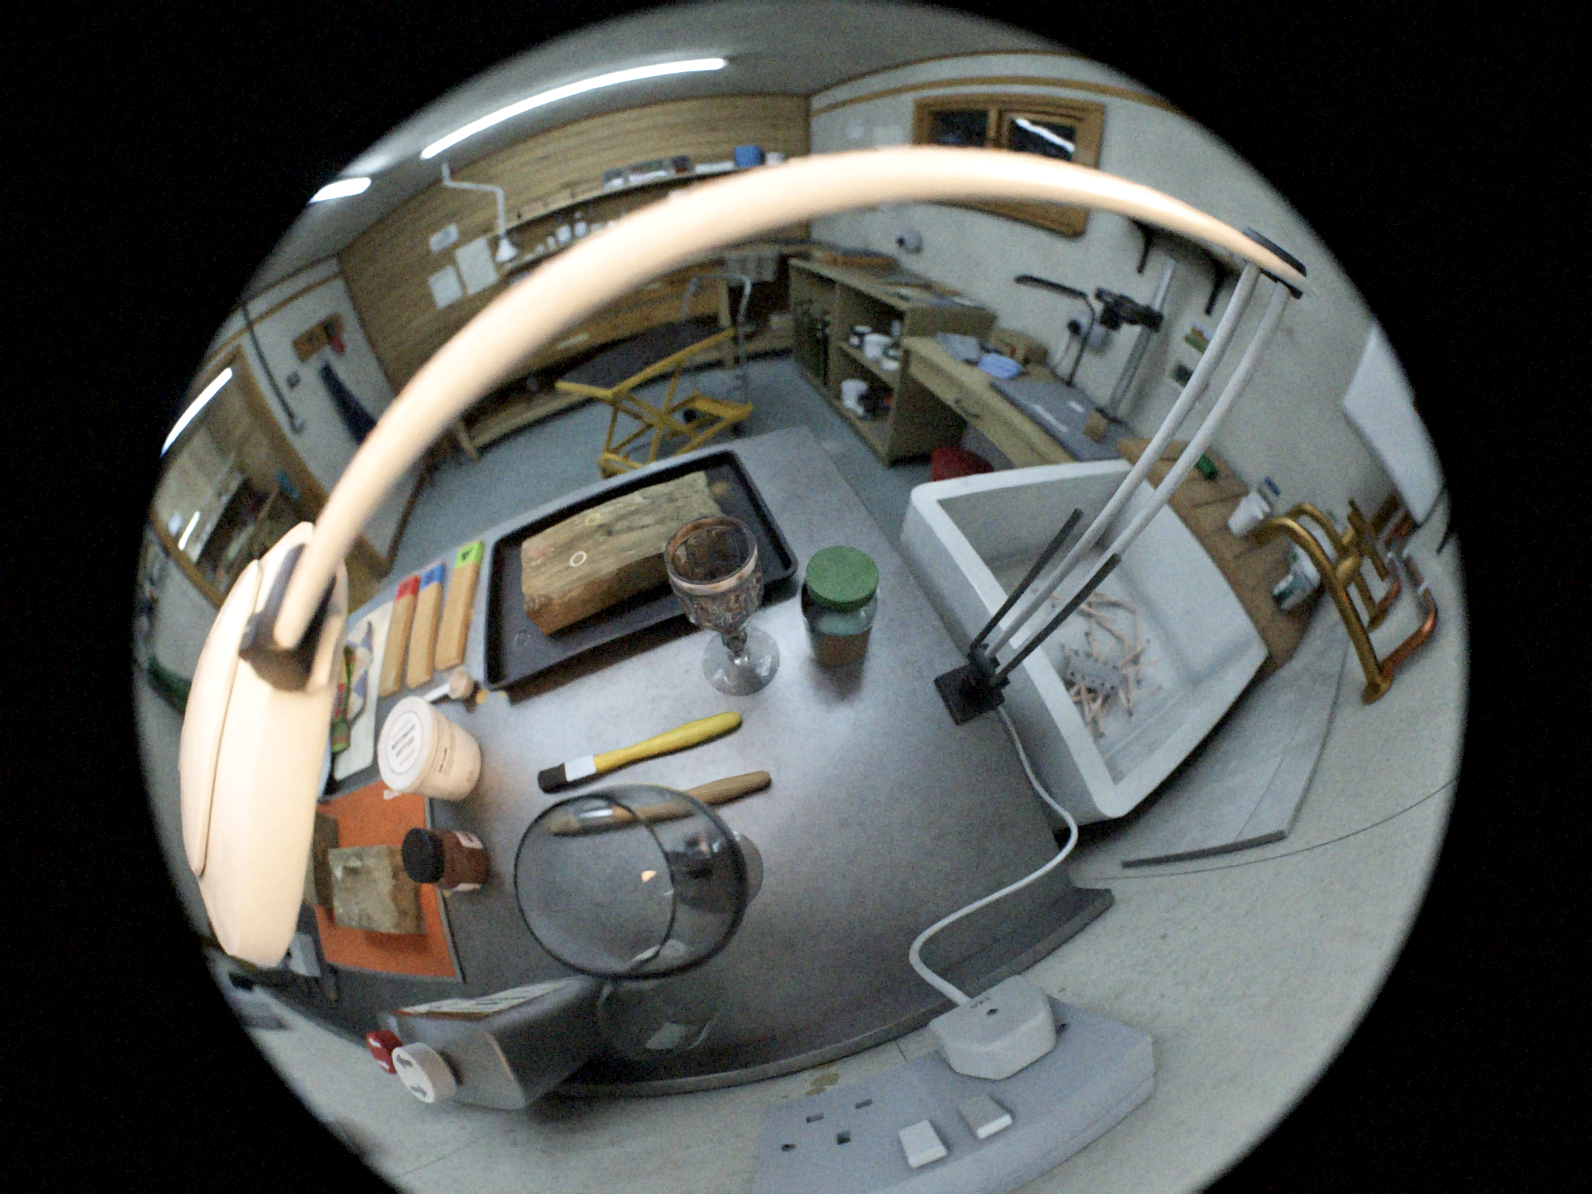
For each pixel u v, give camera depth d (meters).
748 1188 0.070
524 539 0.475
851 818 0.330
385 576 1.688
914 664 0.396
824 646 0.359
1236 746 0.305
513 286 1.530
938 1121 0.074
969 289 1.218
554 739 0.360
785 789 0.342
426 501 2.002
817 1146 0.077
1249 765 0.236
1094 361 0.912
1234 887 0.127
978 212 0.872
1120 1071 0.056
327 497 1.073
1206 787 0.286
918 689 0.384
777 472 0.529
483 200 0.801
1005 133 0.440
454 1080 0.076
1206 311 0.418
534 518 0.507
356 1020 0.143
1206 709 0.362
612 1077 0.184
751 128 1.044
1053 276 0.829
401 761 0.257
